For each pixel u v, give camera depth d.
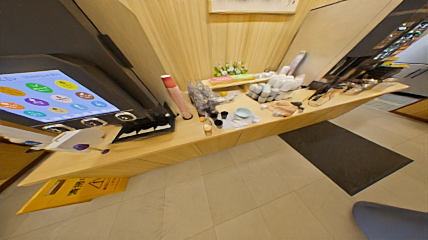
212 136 0.626
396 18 0.578
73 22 0.185
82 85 0.222
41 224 0.799
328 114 1.208
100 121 0.310
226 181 0.980
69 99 0.242
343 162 1.066
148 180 1.028
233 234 0.702
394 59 1.038
